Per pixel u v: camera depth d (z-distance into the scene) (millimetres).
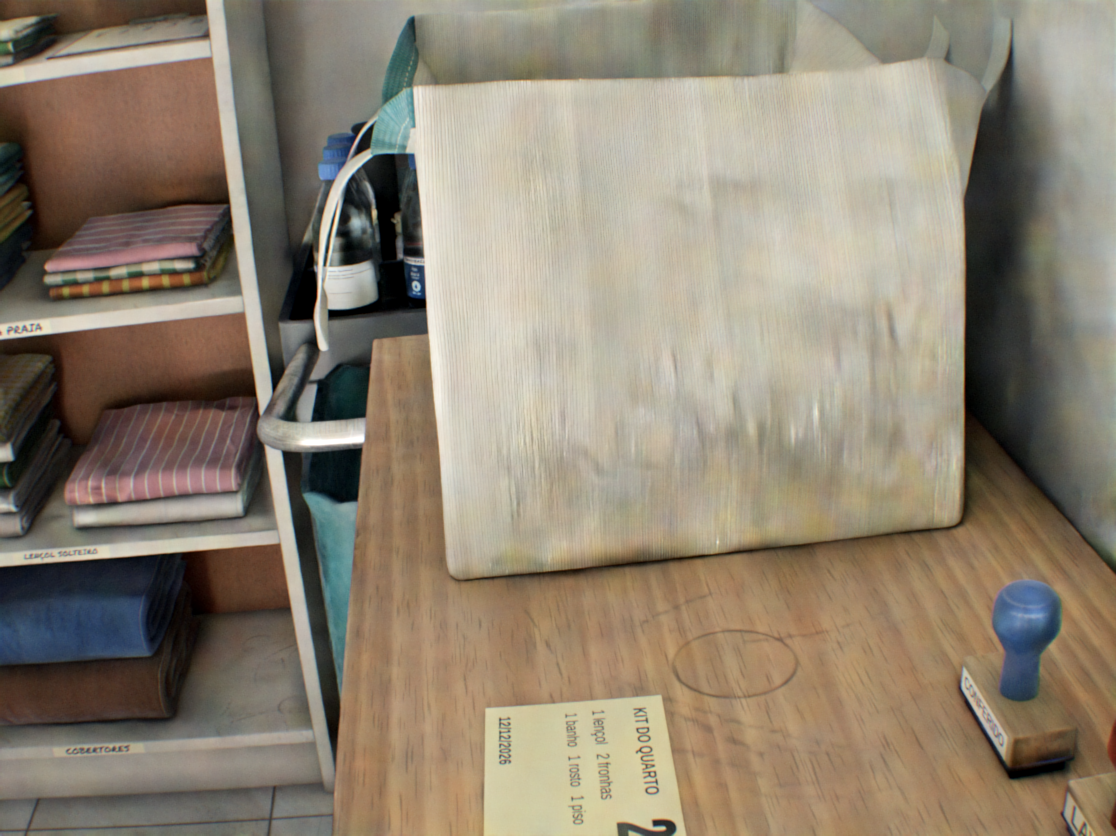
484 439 658
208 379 2271
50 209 2141
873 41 998
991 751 527
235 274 1926
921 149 656
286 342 1467
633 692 590
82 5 2027
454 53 921
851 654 603
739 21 932
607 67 934
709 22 935
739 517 683
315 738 2085
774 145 665
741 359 660
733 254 663
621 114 648
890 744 539
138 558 2176
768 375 658
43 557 1939
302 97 2136
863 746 540
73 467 2204
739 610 646
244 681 2217
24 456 2012
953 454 685
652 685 594
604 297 647
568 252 637
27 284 1979
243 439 2069
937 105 653
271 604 2434
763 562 686
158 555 2193
